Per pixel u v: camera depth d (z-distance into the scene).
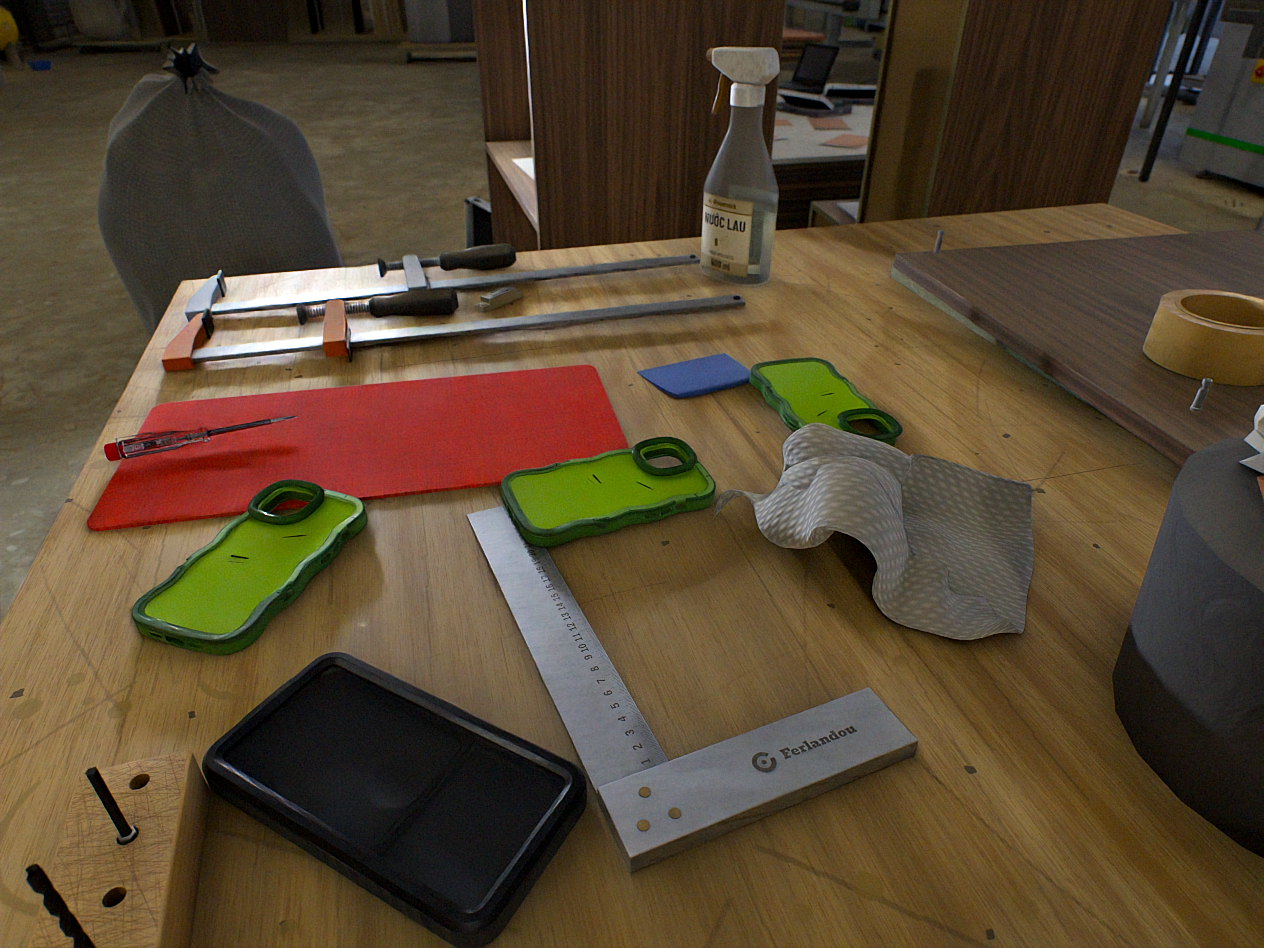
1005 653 0.482
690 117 1.455
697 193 1.532
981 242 1.148
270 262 2.174
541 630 0.491
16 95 6.961
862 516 0.478
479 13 1.959
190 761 0.379
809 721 0.424
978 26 1.583
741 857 0.374
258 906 0.355
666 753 0.422
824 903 0.356
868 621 0.504
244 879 0.365
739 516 0.597
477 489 0.627
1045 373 0.787
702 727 0.436
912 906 0.355
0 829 0.386
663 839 0.368
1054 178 1.775
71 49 10.046
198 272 2.113
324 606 0.516
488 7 1.957
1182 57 4.053
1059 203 1.808
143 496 0.614
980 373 0.797
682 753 0.422
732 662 0.476
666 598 0.522
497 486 0.630
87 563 0.552
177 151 2.037
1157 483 0.634
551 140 1.412
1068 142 1.735
